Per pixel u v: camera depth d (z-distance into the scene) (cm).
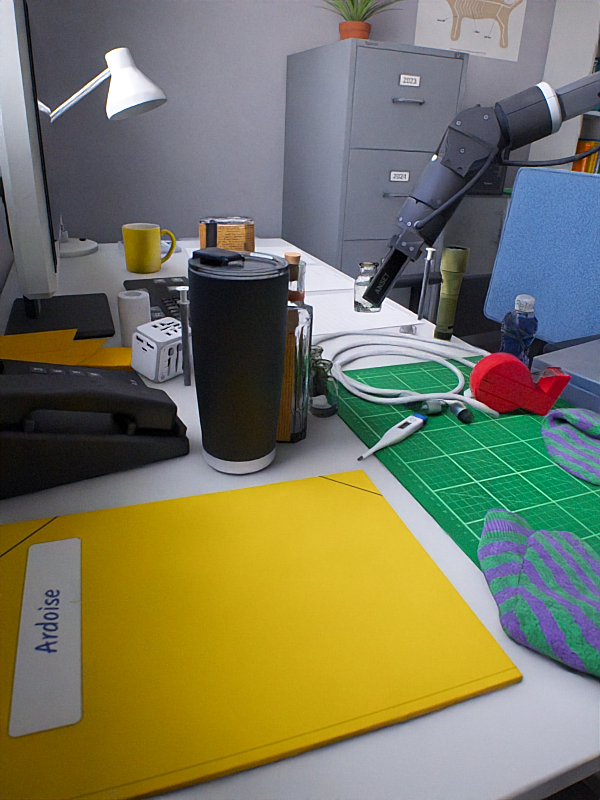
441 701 31.5
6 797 25.5
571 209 135.8
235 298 44.0
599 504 50.3
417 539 45.4
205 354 47.1
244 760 28.0
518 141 62.0
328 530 45.0
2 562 39.8
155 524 44.7
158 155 228.2
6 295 101.8
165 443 53.2
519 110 60.2
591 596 37.8
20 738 28.2
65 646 33.7
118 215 232.6
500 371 63.4
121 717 29.7
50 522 44.2
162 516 45.6
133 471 52.3
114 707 30.2
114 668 32.5
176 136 227.5
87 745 28.2
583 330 136.2
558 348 107.2
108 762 27.5
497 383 64.0
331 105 195.3
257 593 38.5
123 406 50.3
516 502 50.1
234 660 33.5
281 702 31.1
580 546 43.6
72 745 28.1
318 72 201.7
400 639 35.5
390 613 37.4
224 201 246.0
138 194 231.9
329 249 212.1
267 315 45.6
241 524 45.2
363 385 70.1
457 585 40.8
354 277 214.1
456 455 57.1
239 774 27.9
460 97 197.8
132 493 49.2
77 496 48.4
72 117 211.0
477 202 242.3
